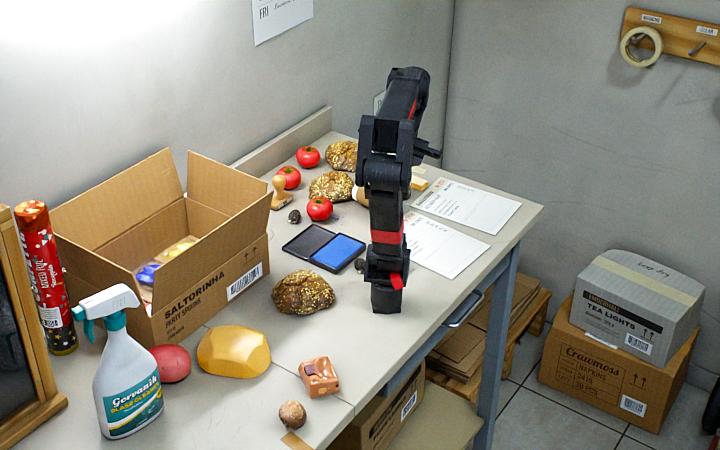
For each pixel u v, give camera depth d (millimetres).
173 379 1450
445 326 1751
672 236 2537
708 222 2451
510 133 2697
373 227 1492
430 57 2587
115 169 1658
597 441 2539
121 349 1299
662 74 2328
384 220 1466
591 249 2723
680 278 2504
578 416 2617
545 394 2688
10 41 1377
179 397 1448
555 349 2627
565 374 2650
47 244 1402
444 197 1963
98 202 1606
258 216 1602
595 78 2444
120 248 1668
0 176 1446
